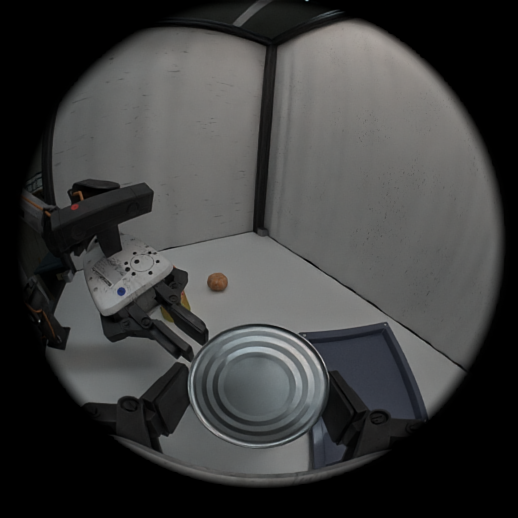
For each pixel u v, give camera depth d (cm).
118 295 10.6
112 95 24.2
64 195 27.9
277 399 6.0
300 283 51.4
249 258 62.9
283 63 44.0
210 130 53.8
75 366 11.7
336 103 36.5
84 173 31.5
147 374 20.0
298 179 59.2
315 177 52.6
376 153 32.7
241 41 35.2
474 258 14.2
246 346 8.6
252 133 64.1
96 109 23.0
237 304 41.8
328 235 53.5
